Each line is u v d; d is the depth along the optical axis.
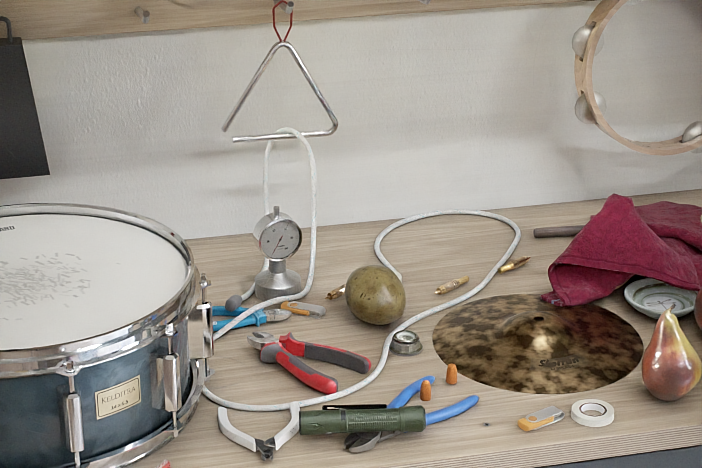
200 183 2.177
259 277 2.033
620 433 1.740
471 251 2.166
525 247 2.178
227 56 2.112
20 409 1.604
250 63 2.124
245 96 2.072
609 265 2.002
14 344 1.602
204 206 2.192
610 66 2.255
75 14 2.018
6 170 2.010
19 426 1.612
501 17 2.184
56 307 1.676
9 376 1.569
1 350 1.567
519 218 2.267
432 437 1.731
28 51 2.045
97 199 2.150
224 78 2.124
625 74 2.266
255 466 1.678
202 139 2.151
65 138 2.104
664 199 2.331
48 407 1.610
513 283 2.077
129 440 1.677
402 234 2.216
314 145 2.195
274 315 1.970
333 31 2.134
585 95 2.182
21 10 1.999
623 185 2.339
